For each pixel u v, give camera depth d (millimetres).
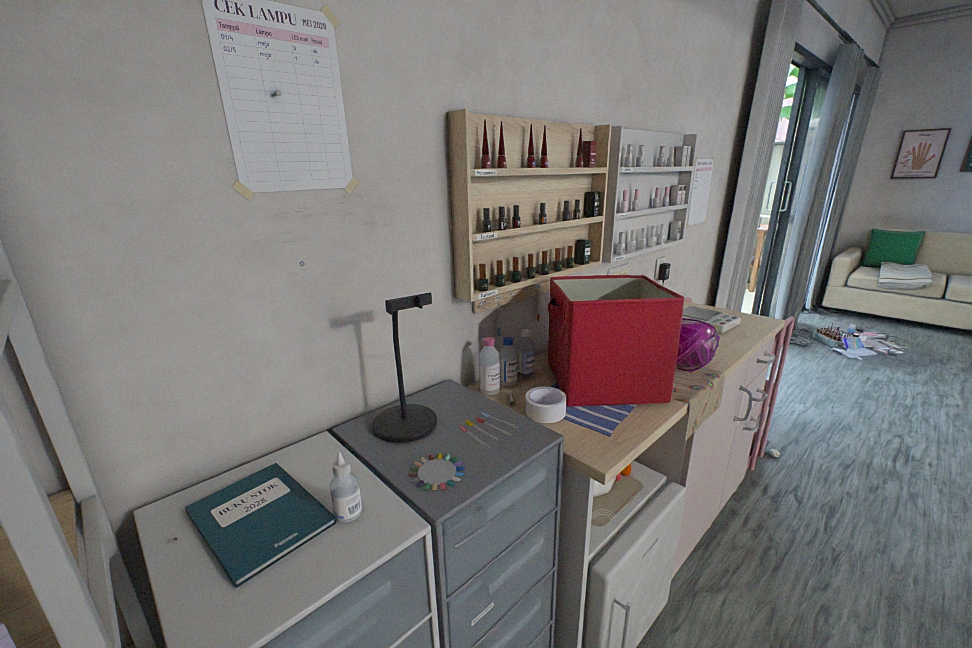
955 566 1621
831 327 3776
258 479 778
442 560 725
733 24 1898
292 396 891
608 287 1281
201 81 671
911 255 4243
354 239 906
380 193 922
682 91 1722
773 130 2316
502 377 1229
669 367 1079
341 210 872
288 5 727
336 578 598
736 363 1360
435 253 1060
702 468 1442
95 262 635
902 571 1605
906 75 4212
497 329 1262
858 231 4744
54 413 614
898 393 2853
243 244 764
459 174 1010
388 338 1022
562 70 1221
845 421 2552
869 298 4147
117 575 714
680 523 1343
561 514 1008
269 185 770
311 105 787
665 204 1753
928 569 1611
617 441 972
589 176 1405
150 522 701
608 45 1336
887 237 4326
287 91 755
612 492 1284
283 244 810
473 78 1019
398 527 682
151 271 683
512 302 1301
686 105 1771
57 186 590
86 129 597
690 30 1656
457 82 991
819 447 2321
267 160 758
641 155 1538
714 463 1539
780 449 2310
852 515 1866
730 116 2104
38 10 544
